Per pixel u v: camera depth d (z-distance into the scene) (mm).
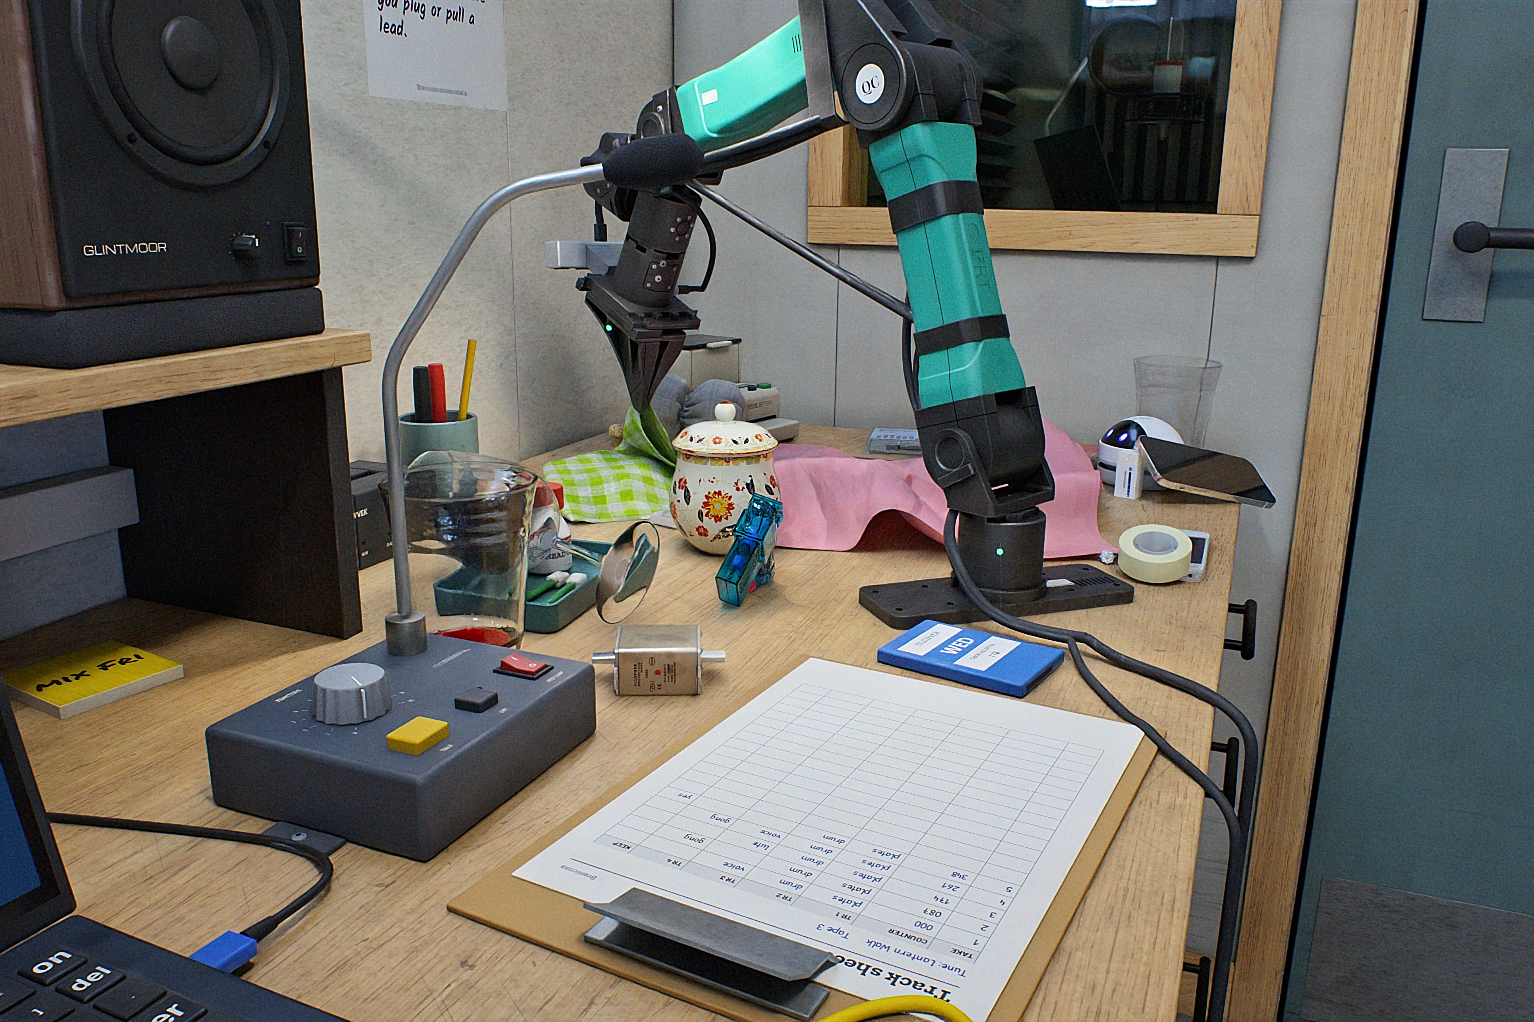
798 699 694
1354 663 1398
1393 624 1371
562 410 1404
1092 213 1384
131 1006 398
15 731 441
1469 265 1256
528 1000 438
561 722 619
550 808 576
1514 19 1192
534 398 1346
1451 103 1230
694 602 870
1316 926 1487
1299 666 1412
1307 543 1376
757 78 932
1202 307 1372
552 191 1334
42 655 754
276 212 670
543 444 1374
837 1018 417
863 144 855
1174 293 1381
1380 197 1266
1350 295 1299
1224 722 1474
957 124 842
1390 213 1276
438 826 529
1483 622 1333
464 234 601
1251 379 1370
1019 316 1456
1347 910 1467
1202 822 1514
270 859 527
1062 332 1440
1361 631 1387
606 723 670
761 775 602
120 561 866
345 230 1042
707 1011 433
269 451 775
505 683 616
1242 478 1199
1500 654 1334
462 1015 429
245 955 443
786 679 723
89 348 573
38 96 537
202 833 543
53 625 806
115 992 405
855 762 618
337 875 516
